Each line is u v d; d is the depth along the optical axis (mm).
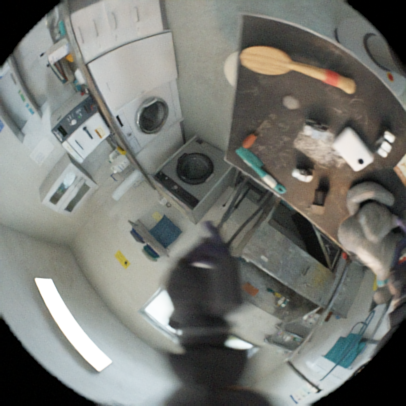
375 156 162
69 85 783
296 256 1227
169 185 1704
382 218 162
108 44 527
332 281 1040
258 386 660
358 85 107
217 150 1908
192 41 833
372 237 179
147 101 1244
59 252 1509
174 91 1455
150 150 1756
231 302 52
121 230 2046
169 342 1321
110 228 2064
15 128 416
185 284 78
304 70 156
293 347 1093
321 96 192
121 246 1948
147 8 429
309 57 144
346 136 191
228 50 774
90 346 562
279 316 1417
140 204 2221
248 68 254
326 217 418
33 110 489
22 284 404
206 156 1811
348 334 473
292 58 171
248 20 143
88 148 1042
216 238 146
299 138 313
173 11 565
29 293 428
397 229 148
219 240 143
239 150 503
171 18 648
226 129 1553
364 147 169
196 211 1627
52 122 696
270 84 256
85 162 1553
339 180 292
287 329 1302
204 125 1742
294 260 1212
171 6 511
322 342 768
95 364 363
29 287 486
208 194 1616
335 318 959
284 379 546
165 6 516
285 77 218
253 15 126
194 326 56
